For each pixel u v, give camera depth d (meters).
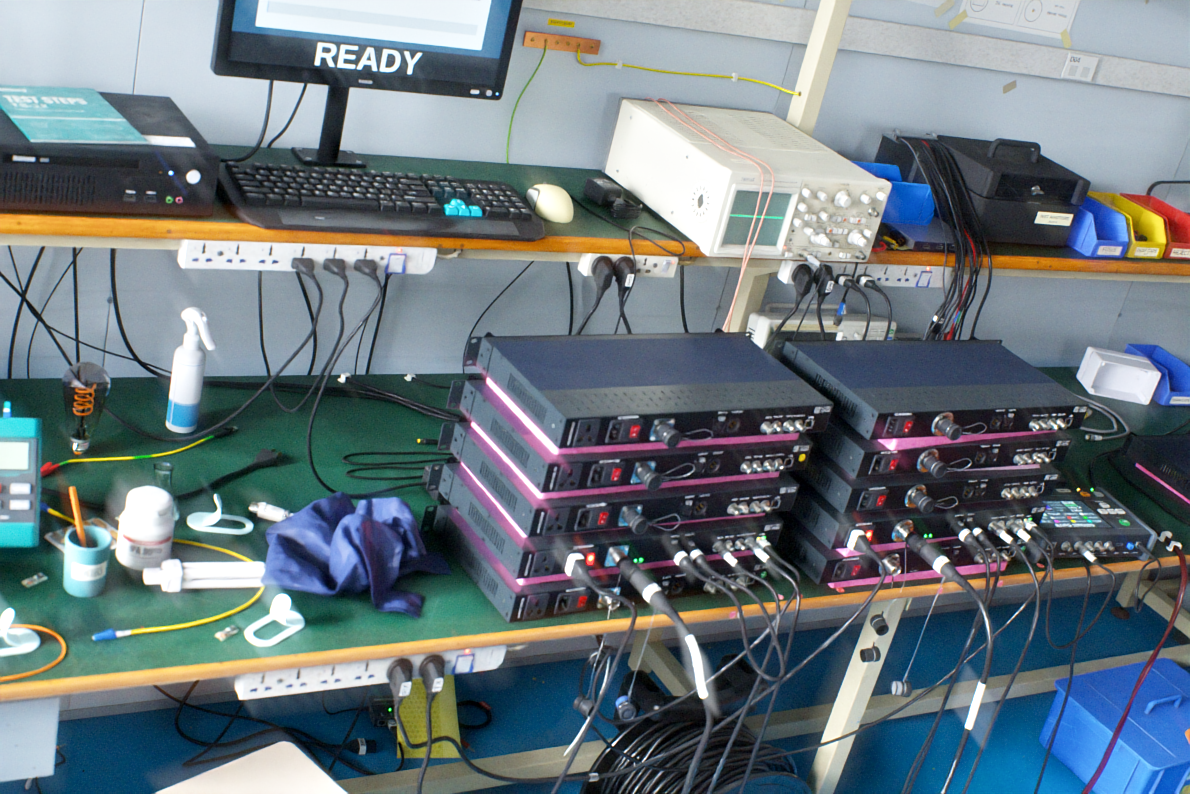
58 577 1.861
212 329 2.447
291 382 2.476
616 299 2.811
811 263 2.493
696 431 1.983
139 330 2.387
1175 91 3.239
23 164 1.824
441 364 2.694
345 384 2.516
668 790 2.447
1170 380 3.474
